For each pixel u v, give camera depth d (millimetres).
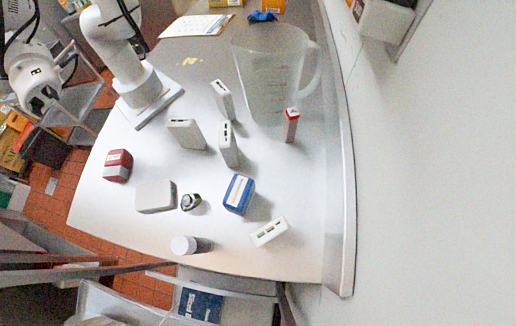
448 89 106
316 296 402
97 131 1378
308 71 516
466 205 89
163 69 541
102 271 405
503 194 63
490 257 64
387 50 194
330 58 400
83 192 381
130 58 336
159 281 1079
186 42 602
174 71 532
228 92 361
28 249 504
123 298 325
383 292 166
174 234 349
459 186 97
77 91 1137
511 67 54
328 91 414
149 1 1168
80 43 1458
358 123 302
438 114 120
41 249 577
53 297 796
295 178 390
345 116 328
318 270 323
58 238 964
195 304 792
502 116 63
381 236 198
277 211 366
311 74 510
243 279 932
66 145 1412
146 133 440
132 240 341
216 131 435
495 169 69
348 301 241
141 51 1795
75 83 1896
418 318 106
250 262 331
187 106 469
